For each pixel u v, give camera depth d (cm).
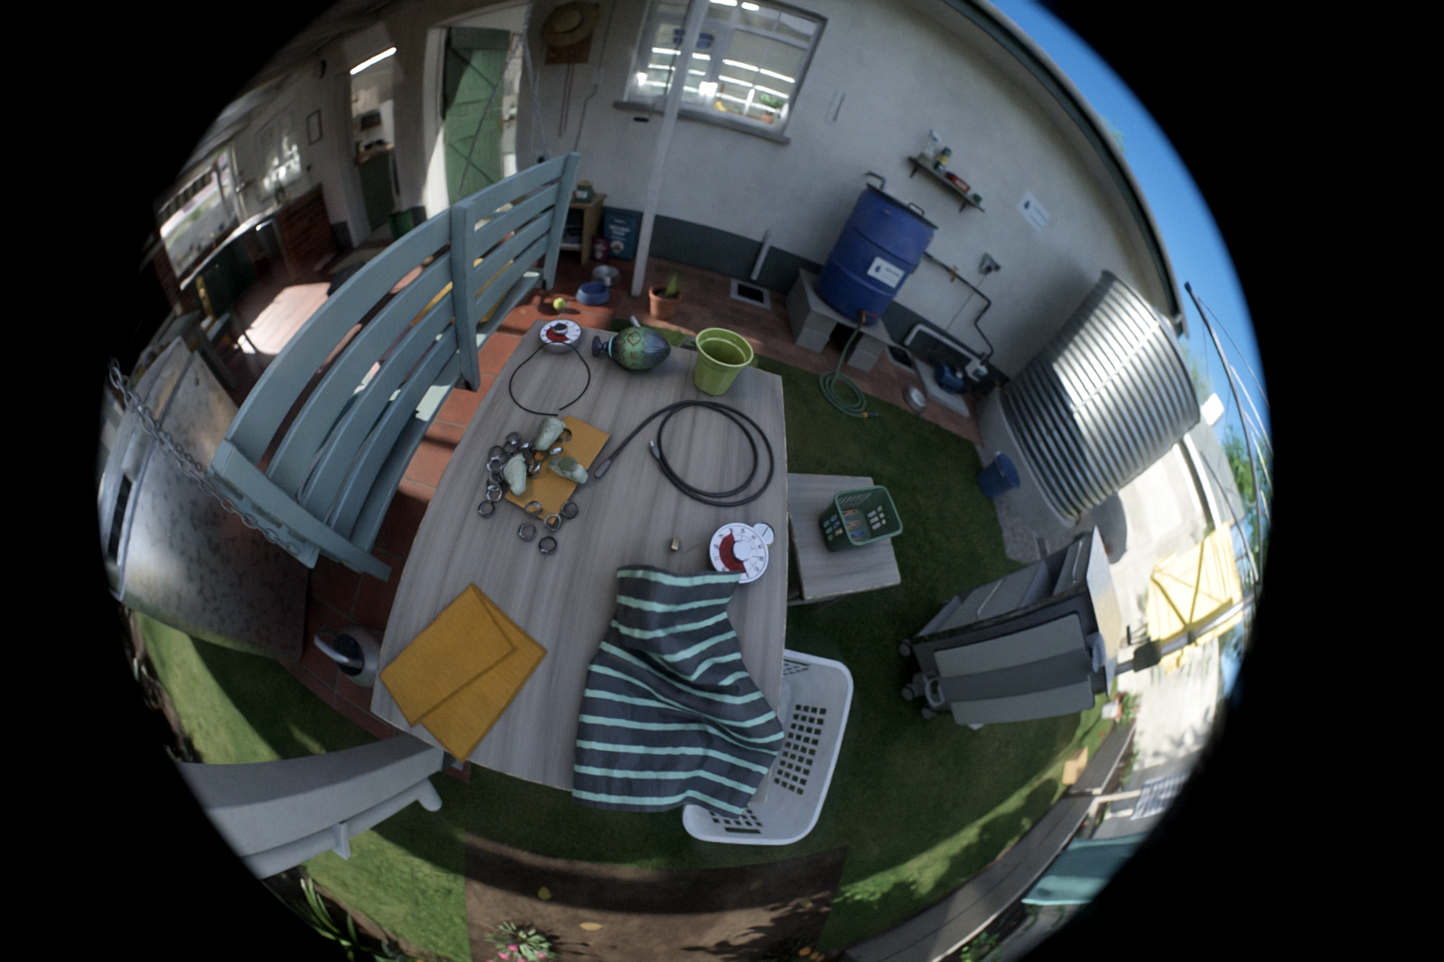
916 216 114.9
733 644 35.2
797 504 85.3
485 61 101.3
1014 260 144.7
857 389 192.2
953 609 117.4
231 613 28.3
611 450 47.6
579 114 128.3
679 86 84.1
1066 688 38.8
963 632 84.9
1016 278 155.6
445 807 54.4
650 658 34.0
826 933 38.0
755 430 55.3
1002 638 63.5
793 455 153.4
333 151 86.3
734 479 49.6
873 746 92.6
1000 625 71.3
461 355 75.8
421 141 119.3
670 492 46.3
